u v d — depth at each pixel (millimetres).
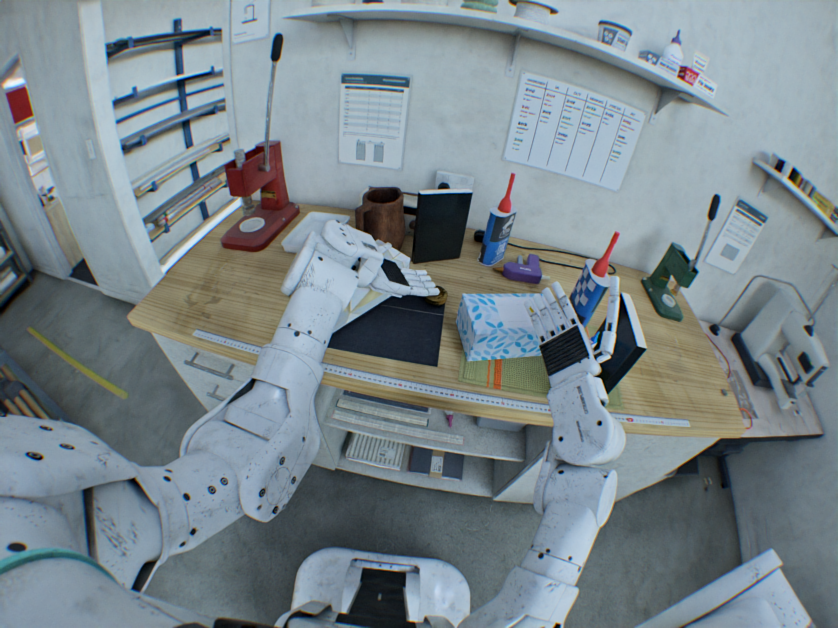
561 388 398
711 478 1306
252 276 776
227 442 287
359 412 977
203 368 684
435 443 932
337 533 1087
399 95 790
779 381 764
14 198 1136
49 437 94
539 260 964
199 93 1815
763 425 731
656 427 576
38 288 1671
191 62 1556
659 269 920
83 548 79
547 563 283
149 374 1422
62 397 1118
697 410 613
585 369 426
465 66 709
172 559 814
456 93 769
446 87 761
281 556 971
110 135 932
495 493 1139
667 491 1276
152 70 1243
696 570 920
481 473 1238
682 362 728
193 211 2281
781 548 664
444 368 644
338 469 1289
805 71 319
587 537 294
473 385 622
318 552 749
